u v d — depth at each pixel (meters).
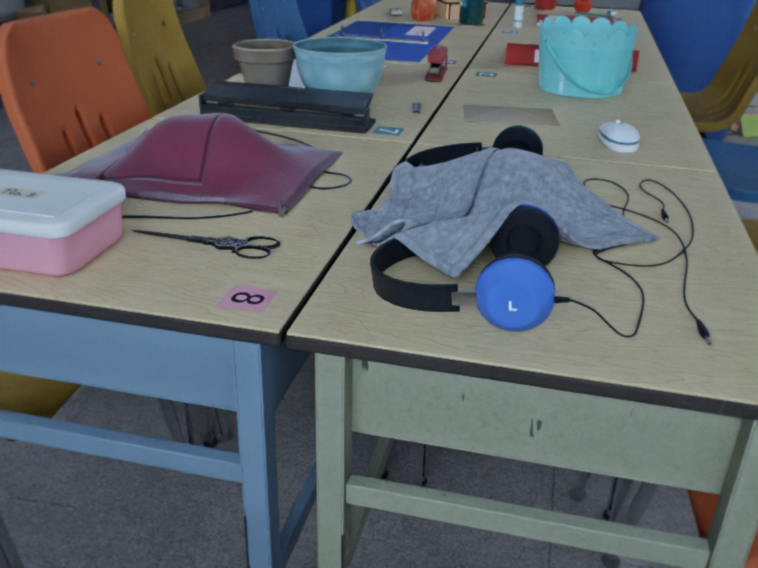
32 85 1.528
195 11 6.559
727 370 0.638
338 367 0.690
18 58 1.490
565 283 0.773
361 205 0.949
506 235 0.775
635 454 0.692
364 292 0.744
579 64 1.458
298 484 1.515
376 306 0.720
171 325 0.698
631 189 1.028
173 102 2.224
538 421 0.700
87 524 1.406
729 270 0.810
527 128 1.031
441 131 1.253
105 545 1.363
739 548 0.675
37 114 1.532
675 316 0.718
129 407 1.723
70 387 1.054
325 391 0.705
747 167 1.994
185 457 0.792
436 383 0.708
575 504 1.486
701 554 0.694
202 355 0.758
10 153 3.299
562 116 1.359
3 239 0.743
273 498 0.802
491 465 1.581
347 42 1.403
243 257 0.804
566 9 2.645
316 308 0.713
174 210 0.918
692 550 0.695
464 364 0.644
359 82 1.298
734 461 0.657
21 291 0.727
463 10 2.264
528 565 1.348
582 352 0.657
